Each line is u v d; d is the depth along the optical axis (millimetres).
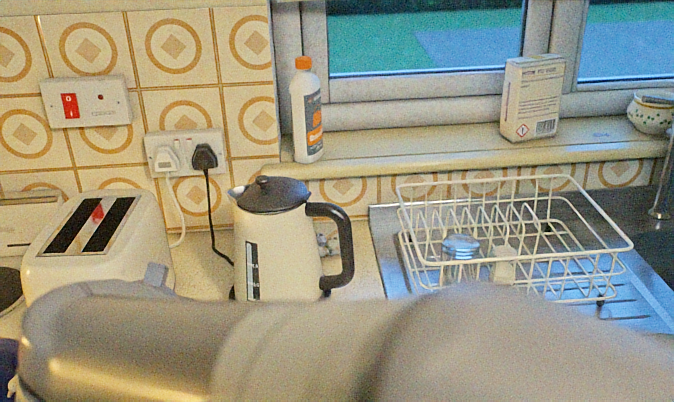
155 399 221
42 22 1077
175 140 1164
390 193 1301
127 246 905
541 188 1332
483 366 130
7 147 1174
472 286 155
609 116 1427
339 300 197
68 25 1083
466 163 1242
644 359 124
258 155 1232
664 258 1299
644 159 1323
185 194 1256
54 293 357
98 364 268
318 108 1210
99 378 263
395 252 1218
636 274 1135
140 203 1017
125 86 1133
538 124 1292
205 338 217
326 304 195
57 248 935
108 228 994
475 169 1294
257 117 1195
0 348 921
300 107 1177
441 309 146
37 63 1108
